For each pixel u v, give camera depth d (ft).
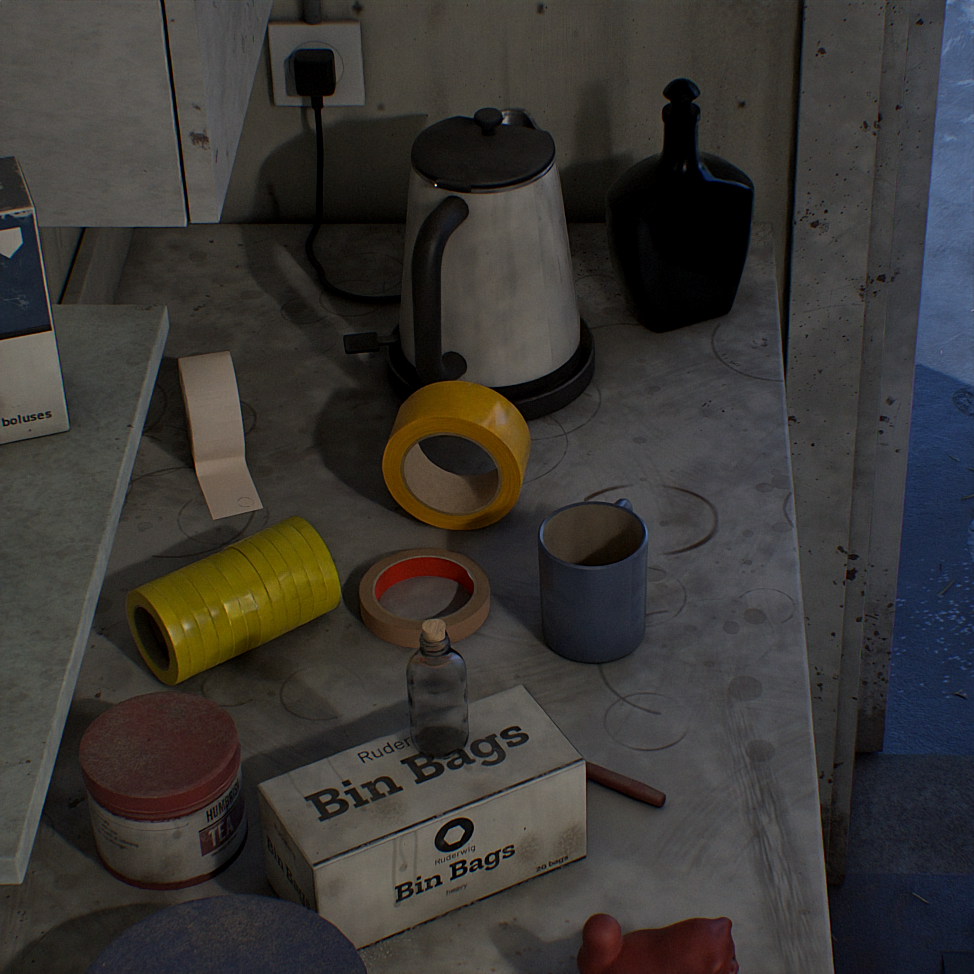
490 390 6.655
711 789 5.943
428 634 5.455
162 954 5.254
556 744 5.646
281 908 5.342
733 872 5.730
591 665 6.304
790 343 8.230
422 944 5.587
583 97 7.800
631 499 6.836
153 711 5.798
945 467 11.826
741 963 5.515
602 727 6.123
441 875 5.572
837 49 7.605
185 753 5.683
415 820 5.471
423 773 5.586
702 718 6.138
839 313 8.154
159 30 5.026
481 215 6.822
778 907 5.641
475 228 6.842
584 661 6.296
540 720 5.710
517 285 6.942
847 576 8.855
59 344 5.138
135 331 5.167
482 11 7.646
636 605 6.245
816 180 7.871
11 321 4.718
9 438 4.861
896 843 9.893
